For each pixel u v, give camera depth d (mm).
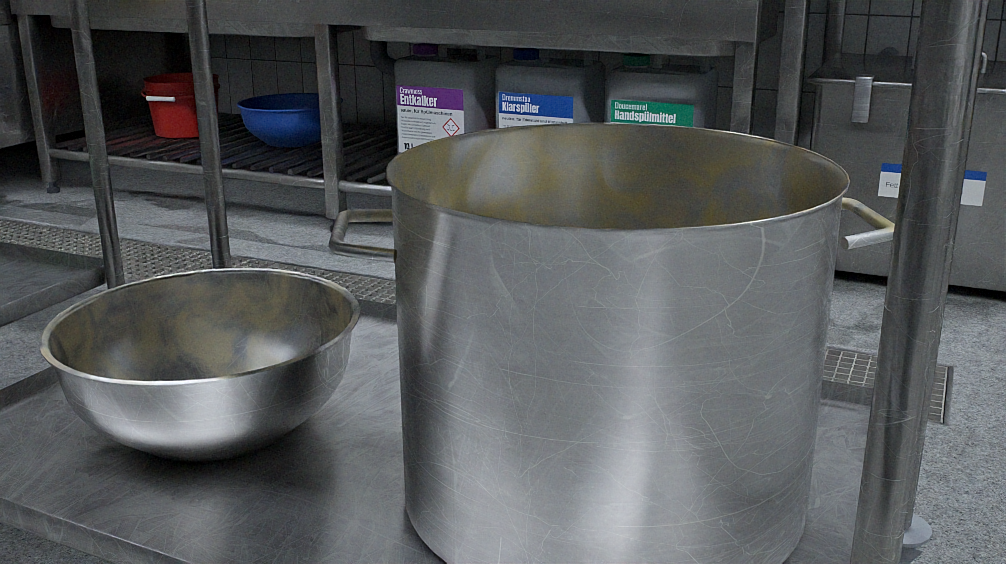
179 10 2523
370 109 3253
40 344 919
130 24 2675
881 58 2335
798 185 862
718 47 2054
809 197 847
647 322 655
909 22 2510
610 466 692
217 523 854
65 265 1498
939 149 448
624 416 678
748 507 731
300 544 825
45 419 1037
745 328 675
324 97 2438
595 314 656
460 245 684
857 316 1986
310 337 1099
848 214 2109
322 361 925
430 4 2228
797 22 1930
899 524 515
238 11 2449
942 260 470
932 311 476
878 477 508
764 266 666
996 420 1564
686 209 969
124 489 907
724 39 1984
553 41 2193
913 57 2159
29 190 2986
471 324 697
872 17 2542
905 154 463
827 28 2529
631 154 972
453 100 2442
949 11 430
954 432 1528
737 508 725
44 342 923
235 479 923
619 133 967
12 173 3199
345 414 1046
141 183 3057
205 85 1268
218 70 3462
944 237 464
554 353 671
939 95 442
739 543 738
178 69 3442
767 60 2685
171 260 2356
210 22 2562
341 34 3212
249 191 2955
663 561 719
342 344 957
